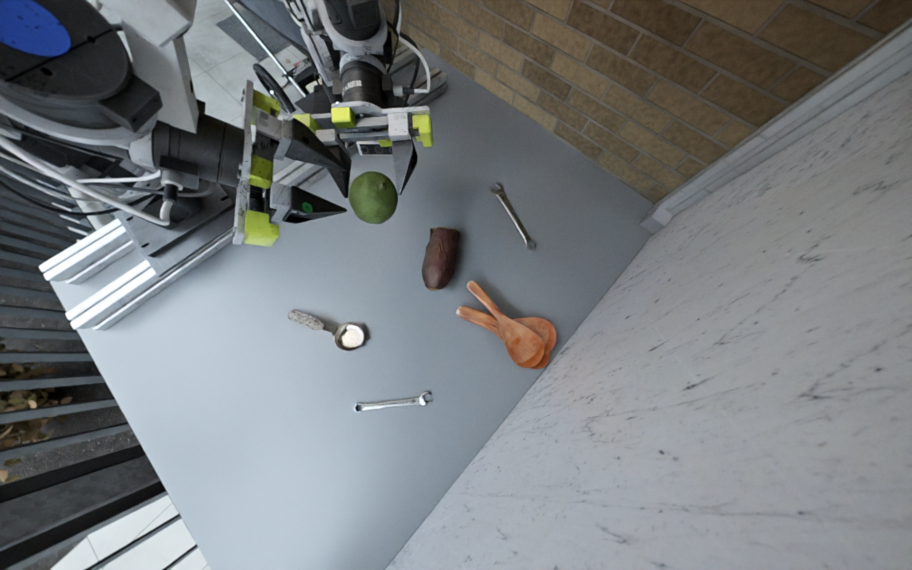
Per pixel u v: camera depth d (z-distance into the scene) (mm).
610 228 547
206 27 1988
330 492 389
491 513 260
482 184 579
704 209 416
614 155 962
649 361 241
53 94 109
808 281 171
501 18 901
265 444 408
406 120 277
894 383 105
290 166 536
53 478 584
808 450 111
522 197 569
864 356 119
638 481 162
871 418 103
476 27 987
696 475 138
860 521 88
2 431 938
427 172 587
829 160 251
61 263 464
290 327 468
